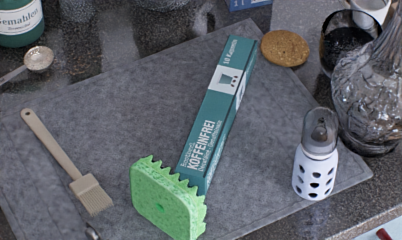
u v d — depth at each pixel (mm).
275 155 1440
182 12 1626
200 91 1514
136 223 1364
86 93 1509
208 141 1398
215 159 1400
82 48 1573
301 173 1350
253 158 1436
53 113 1484
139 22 1610
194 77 1532
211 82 1466
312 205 1391
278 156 1439
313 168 1332
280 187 1405
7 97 1508
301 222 1373
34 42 1580
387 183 1416
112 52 1569
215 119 1423
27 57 1544
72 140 1453
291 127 1473
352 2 1566
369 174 1421
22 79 1531
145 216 1366
